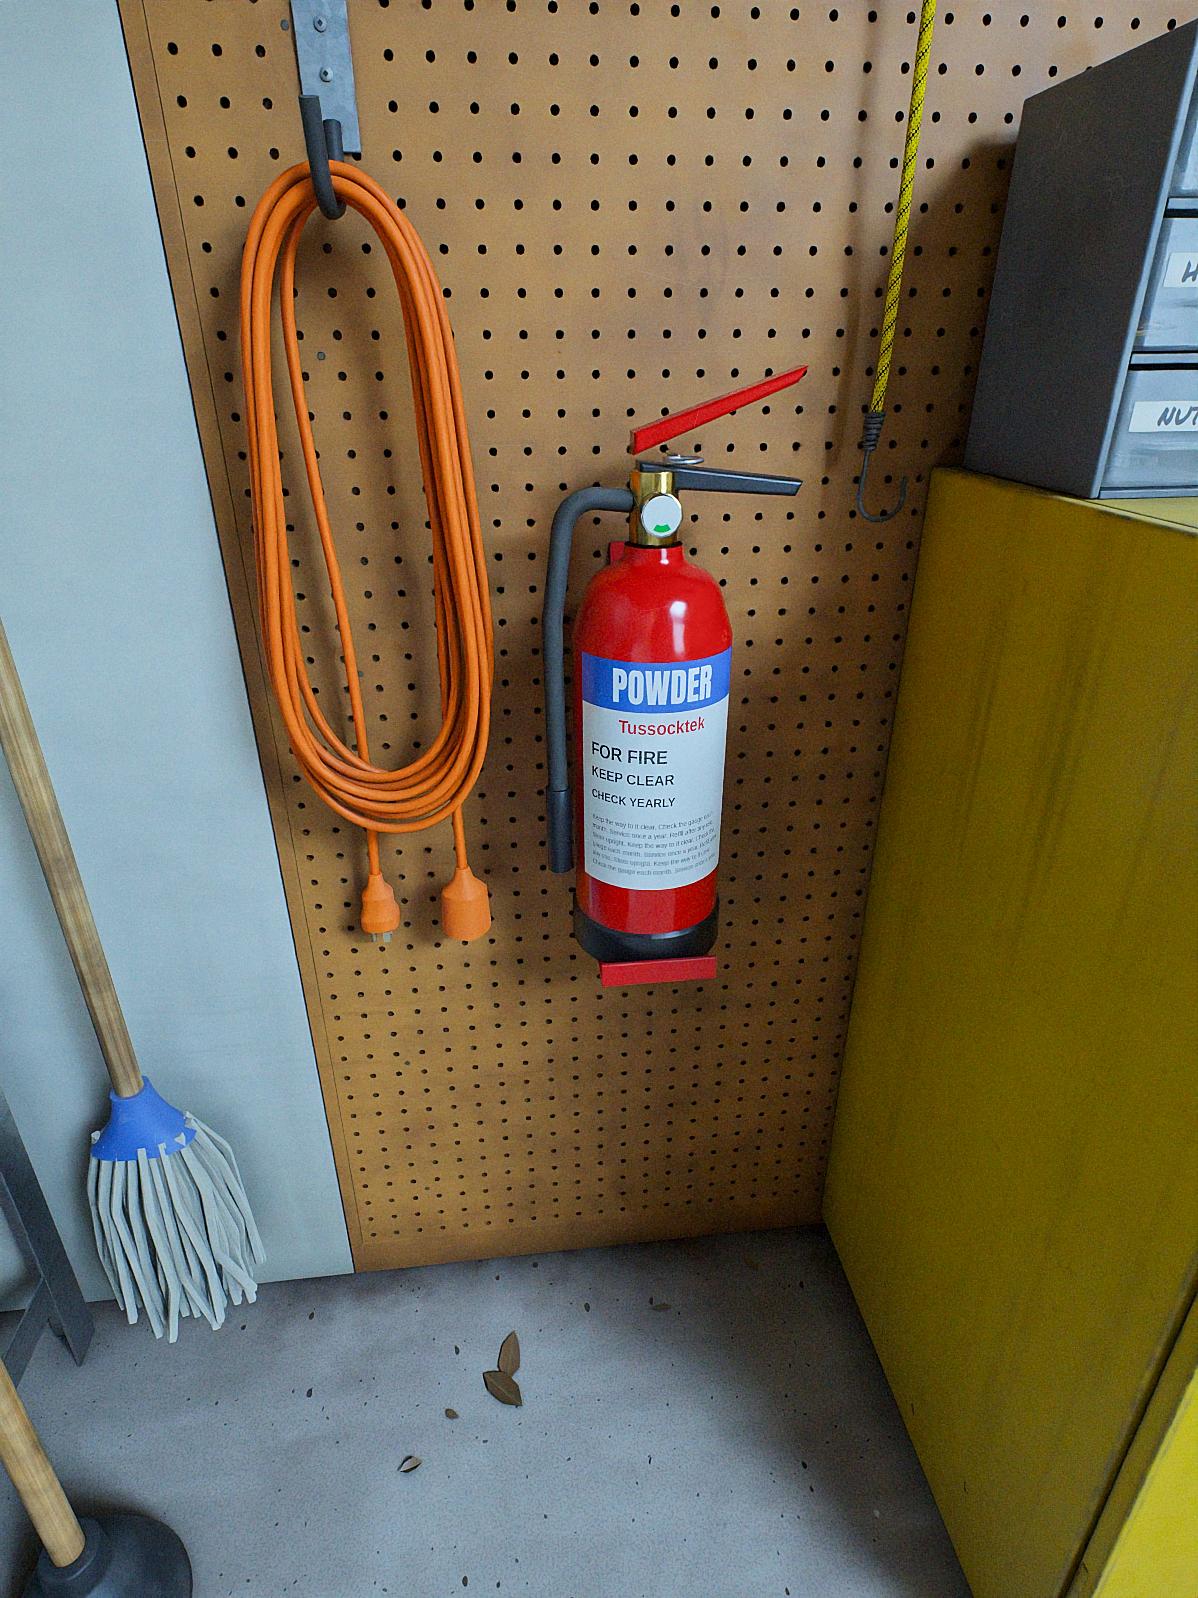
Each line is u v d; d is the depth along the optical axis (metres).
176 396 0.622
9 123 0.549
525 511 0.681
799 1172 1.035
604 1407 0.896
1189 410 0.522
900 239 0.598
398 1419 0.887
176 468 0.641
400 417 0.643
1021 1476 0.649
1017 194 0.593
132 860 0.770
